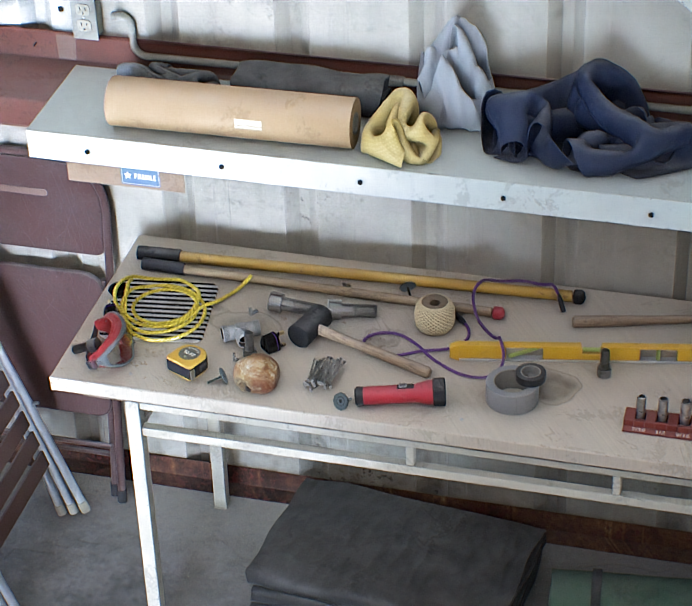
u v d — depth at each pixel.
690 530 4.979
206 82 4.512
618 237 4.564
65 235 4.899
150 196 4.835
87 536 5.123
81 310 5.001
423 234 4.727
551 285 4.559
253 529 5.125
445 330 4.444
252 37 4.516
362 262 4.711
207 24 4.534
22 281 5.007
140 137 4.360
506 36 4.355
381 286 4.627
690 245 4.566
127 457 5.321
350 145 4.253
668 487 4.955
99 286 4.956
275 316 4.542
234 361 4.407
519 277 4.693
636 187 4.132
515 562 4.785
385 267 4.691
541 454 4.149
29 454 5.016
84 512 5.156
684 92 4.299
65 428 5.329
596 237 4.579
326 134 4.242
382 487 5.152
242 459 5.234
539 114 4.149
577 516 5.040
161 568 5.016
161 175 4.394
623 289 4.639
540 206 4.173
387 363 4.385
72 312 5.010
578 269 4.639
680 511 4.189
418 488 5.140
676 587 4.716
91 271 5.010
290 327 4.423
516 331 4.467
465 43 4.241
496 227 4.632
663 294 4.619
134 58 4.623
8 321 5.072
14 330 5.079
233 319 4.538
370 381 4.333
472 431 4.182
